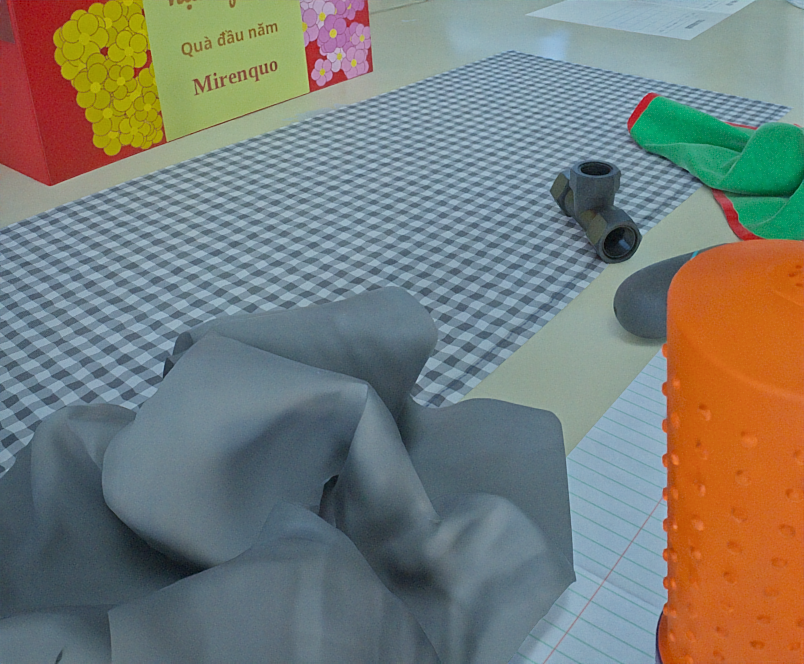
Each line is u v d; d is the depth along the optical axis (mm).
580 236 507
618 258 476
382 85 783
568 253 487
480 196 557
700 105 753
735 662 139
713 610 136
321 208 534
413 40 943
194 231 499
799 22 1086
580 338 409
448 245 492
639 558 287
